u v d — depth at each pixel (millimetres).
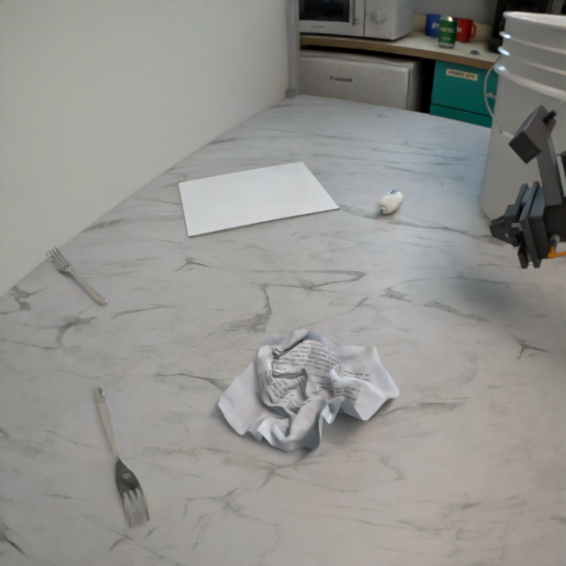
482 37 1499
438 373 488
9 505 368
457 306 571
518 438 413
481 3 1421
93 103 674
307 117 1152
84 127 677
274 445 424
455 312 562
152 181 889
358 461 411
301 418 408
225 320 568
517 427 423
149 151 853
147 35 720
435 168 894
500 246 673
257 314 574
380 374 470
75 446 427
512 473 383
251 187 831
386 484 390
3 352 532
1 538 341
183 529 362
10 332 561
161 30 746
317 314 570
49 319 580
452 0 1468
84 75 632
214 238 712
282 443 409
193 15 807
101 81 670
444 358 504
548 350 501
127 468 399
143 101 784
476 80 1236
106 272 656
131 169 823
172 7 744
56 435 436
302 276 629
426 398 463
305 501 382
